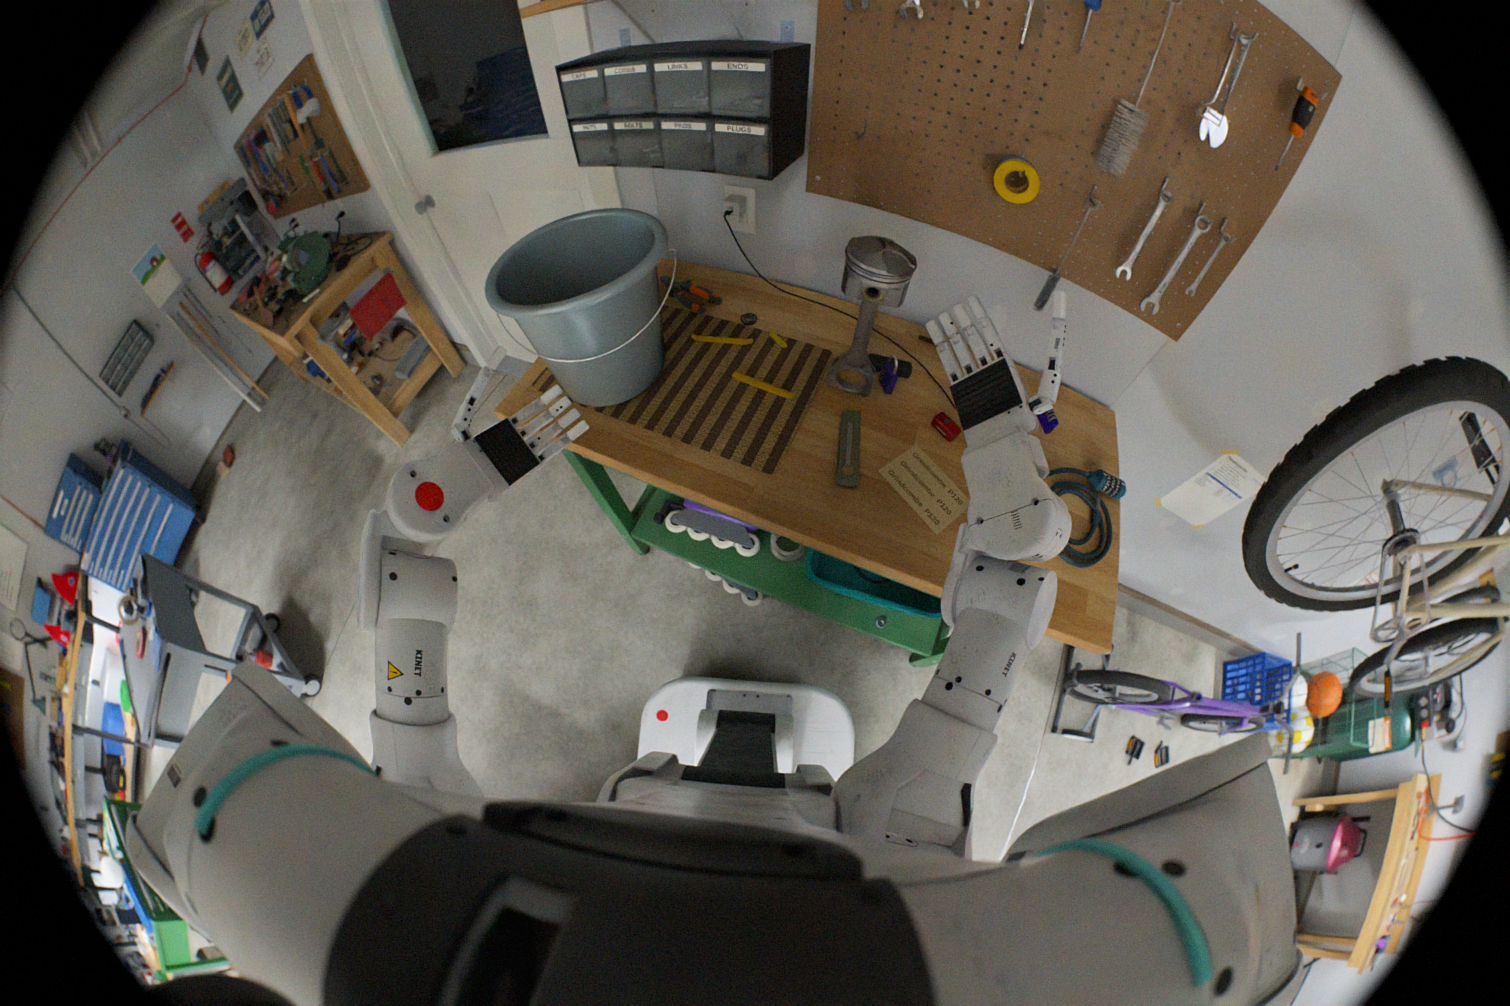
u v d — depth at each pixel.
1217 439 0.668
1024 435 0.362
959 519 0.663
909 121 0.500
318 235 0.905
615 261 0.694
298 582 1.420
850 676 1.354
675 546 1.320
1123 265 0.494
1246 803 0.069
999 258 0.664
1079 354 0.739
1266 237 0.306
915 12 0.332
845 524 0.659
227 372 1.635
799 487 0.687
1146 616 1.383
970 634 0.356
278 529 1.542
